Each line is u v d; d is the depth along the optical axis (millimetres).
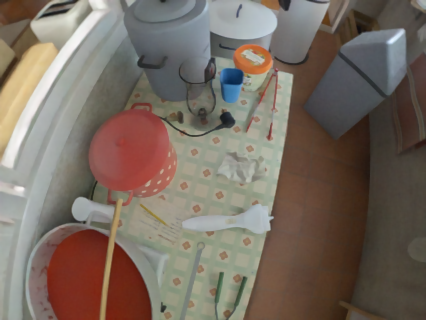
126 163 413
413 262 769
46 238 354
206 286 489
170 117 580
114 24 455
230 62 650
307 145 1436
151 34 349
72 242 409
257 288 1212
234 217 501
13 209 300
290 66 1617
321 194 1351
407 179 967
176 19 350
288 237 1286
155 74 480
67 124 409
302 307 1173
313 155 1417
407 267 799
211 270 499
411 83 881
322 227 1298
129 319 371
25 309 329
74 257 401
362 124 1487
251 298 1197
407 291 738
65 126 404
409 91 897
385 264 979
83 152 493
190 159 567
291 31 1291
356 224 1297
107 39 439
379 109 1356
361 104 1020
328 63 1640
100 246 408
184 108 606
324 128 1444
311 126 1473
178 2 349
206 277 495
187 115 600
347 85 1017
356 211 1319
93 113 489
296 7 1087
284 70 1602
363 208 1323
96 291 384
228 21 757
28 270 331
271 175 556
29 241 351
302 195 1350
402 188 999
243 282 481
